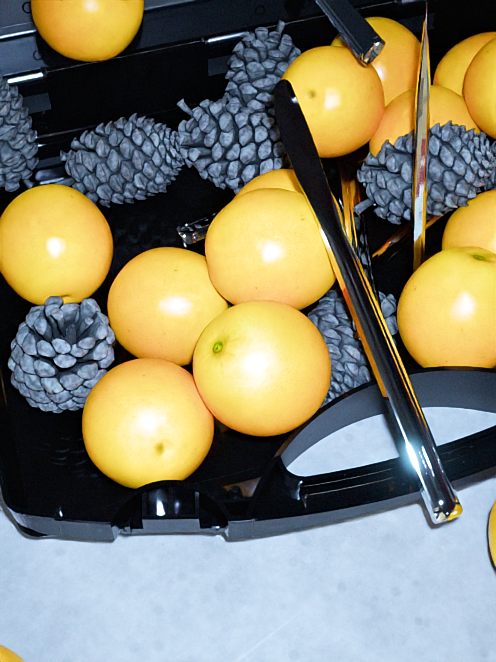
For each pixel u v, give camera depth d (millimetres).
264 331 440
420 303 486
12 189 590
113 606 464
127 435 447
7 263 521
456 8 664
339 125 554
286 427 456
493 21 674
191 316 493
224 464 504
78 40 567
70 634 456
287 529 451
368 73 557
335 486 457
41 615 461
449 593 470
